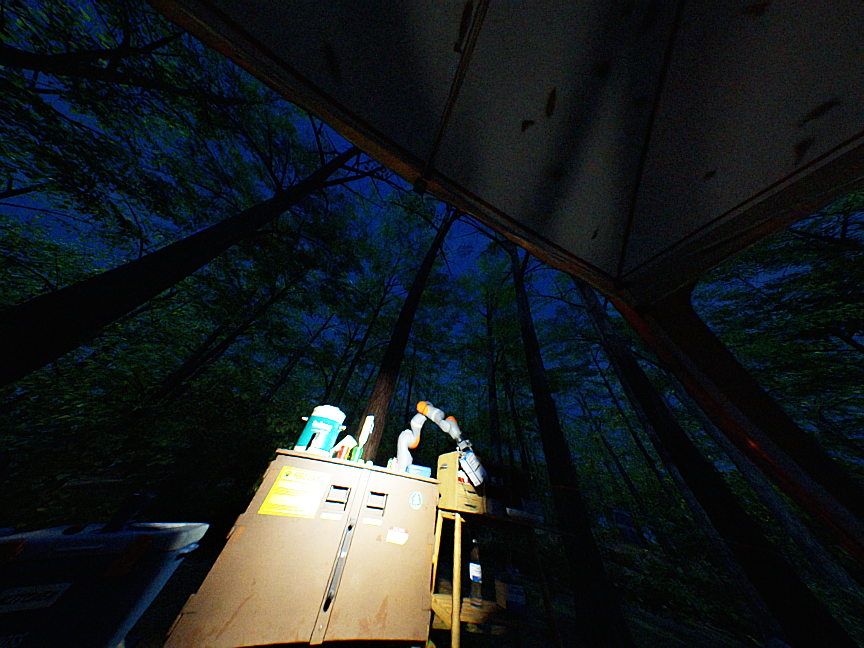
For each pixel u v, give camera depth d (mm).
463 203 1212
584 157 1144
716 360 1049
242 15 934
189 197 10911
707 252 1219
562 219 1288
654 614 4903
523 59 981
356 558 1339
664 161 1172
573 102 1044
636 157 1195
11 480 4095
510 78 1002
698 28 1011
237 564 1176
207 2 930
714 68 1019
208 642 1064
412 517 1549
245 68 891
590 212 1277
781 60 961
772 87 987
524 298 5813
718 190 1151
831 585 8507
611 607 2472
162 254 3727
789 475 811
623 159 1181
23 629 982
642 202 1273
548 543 10162
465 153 1121
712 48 1008
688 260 1269
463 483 1698
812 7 912
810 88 967
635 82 1062
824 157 1043
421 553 1471
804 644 3360
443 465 2086
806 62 948
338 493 1497
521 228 1323
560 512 2980
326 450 1590
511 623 1518
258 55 986
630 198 1278
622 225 1339
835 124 994
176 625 1058
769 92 993
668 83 1086
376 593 1305
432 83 1000
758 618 5642
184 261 3889
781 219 1073
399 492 1594
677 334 1174
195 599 1095
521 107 1039
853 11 895
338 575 1268
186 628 1062
